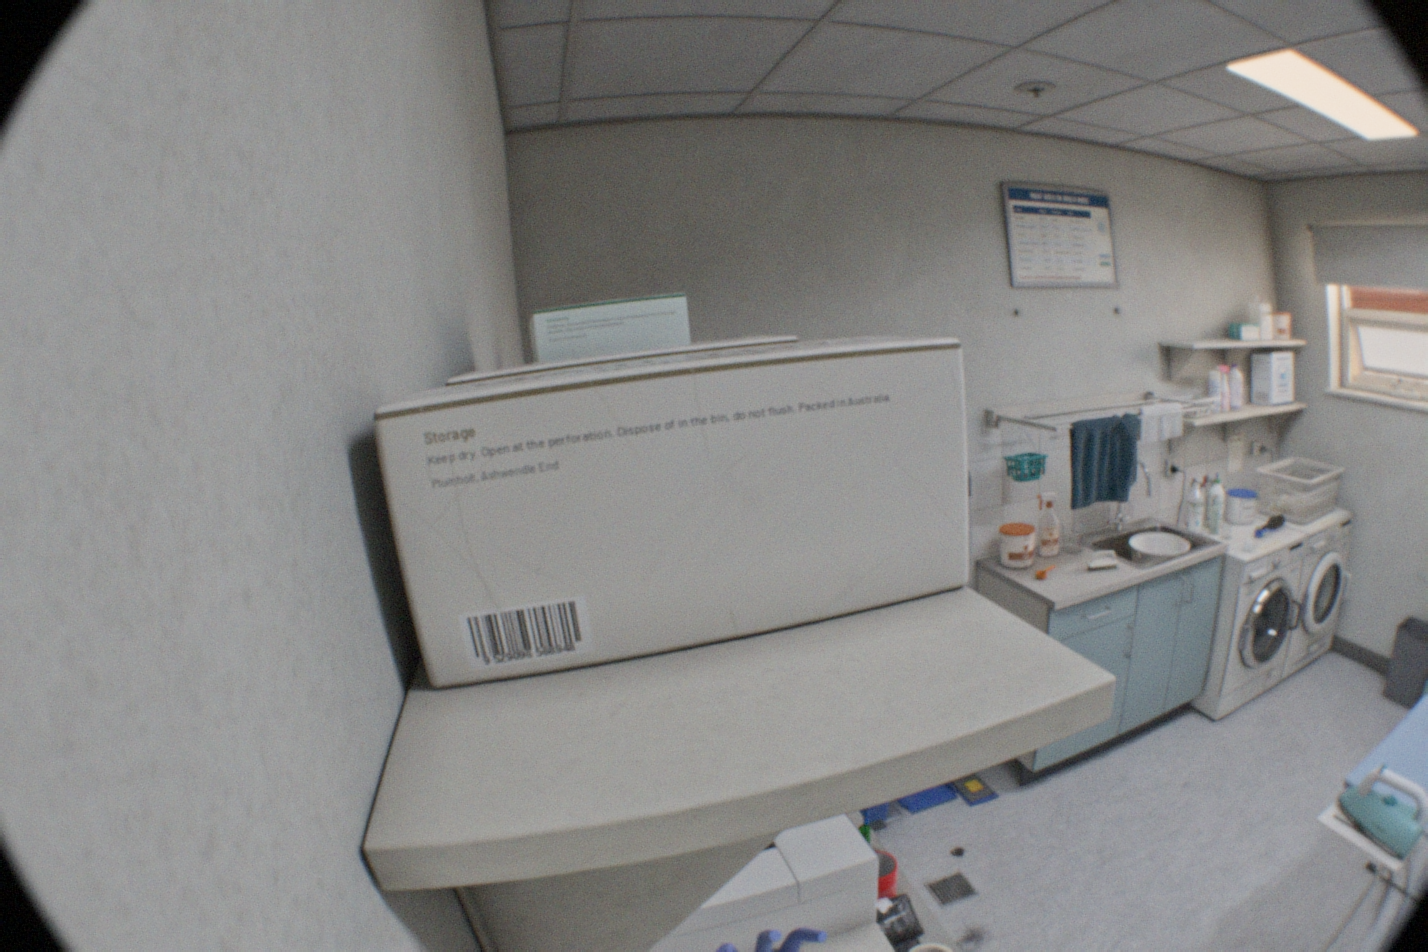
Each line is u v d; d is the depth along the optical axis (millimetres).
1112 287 2821
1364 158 2028
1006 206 2602
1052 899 1994
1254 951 1431
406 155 385
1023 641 250
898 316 2597
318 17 189
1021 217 2638
